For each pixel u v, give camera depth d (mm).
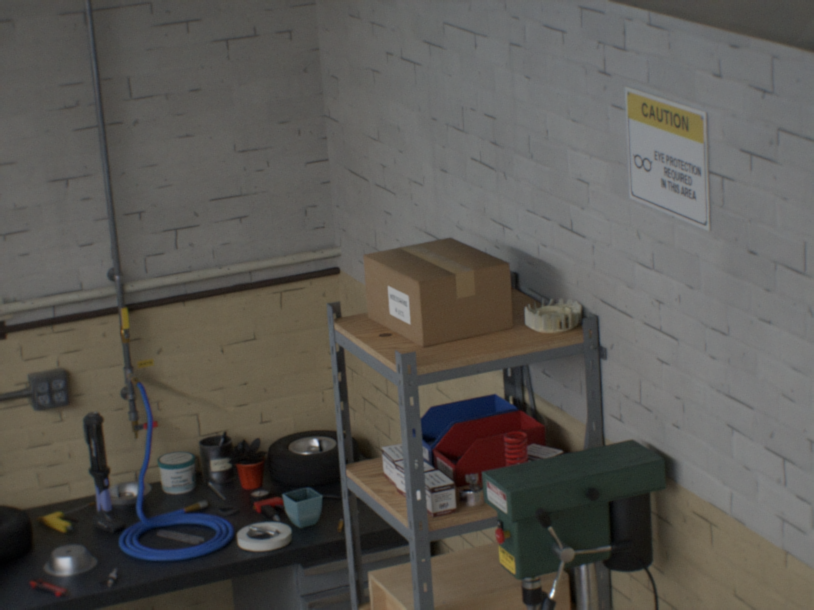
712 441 4759
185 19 6482
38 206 6448
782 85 4243
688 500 4912
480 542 6131
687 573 4979
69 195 6475
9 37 6297
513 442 5240
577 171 5149
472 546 6193
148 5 6429
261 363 6837
